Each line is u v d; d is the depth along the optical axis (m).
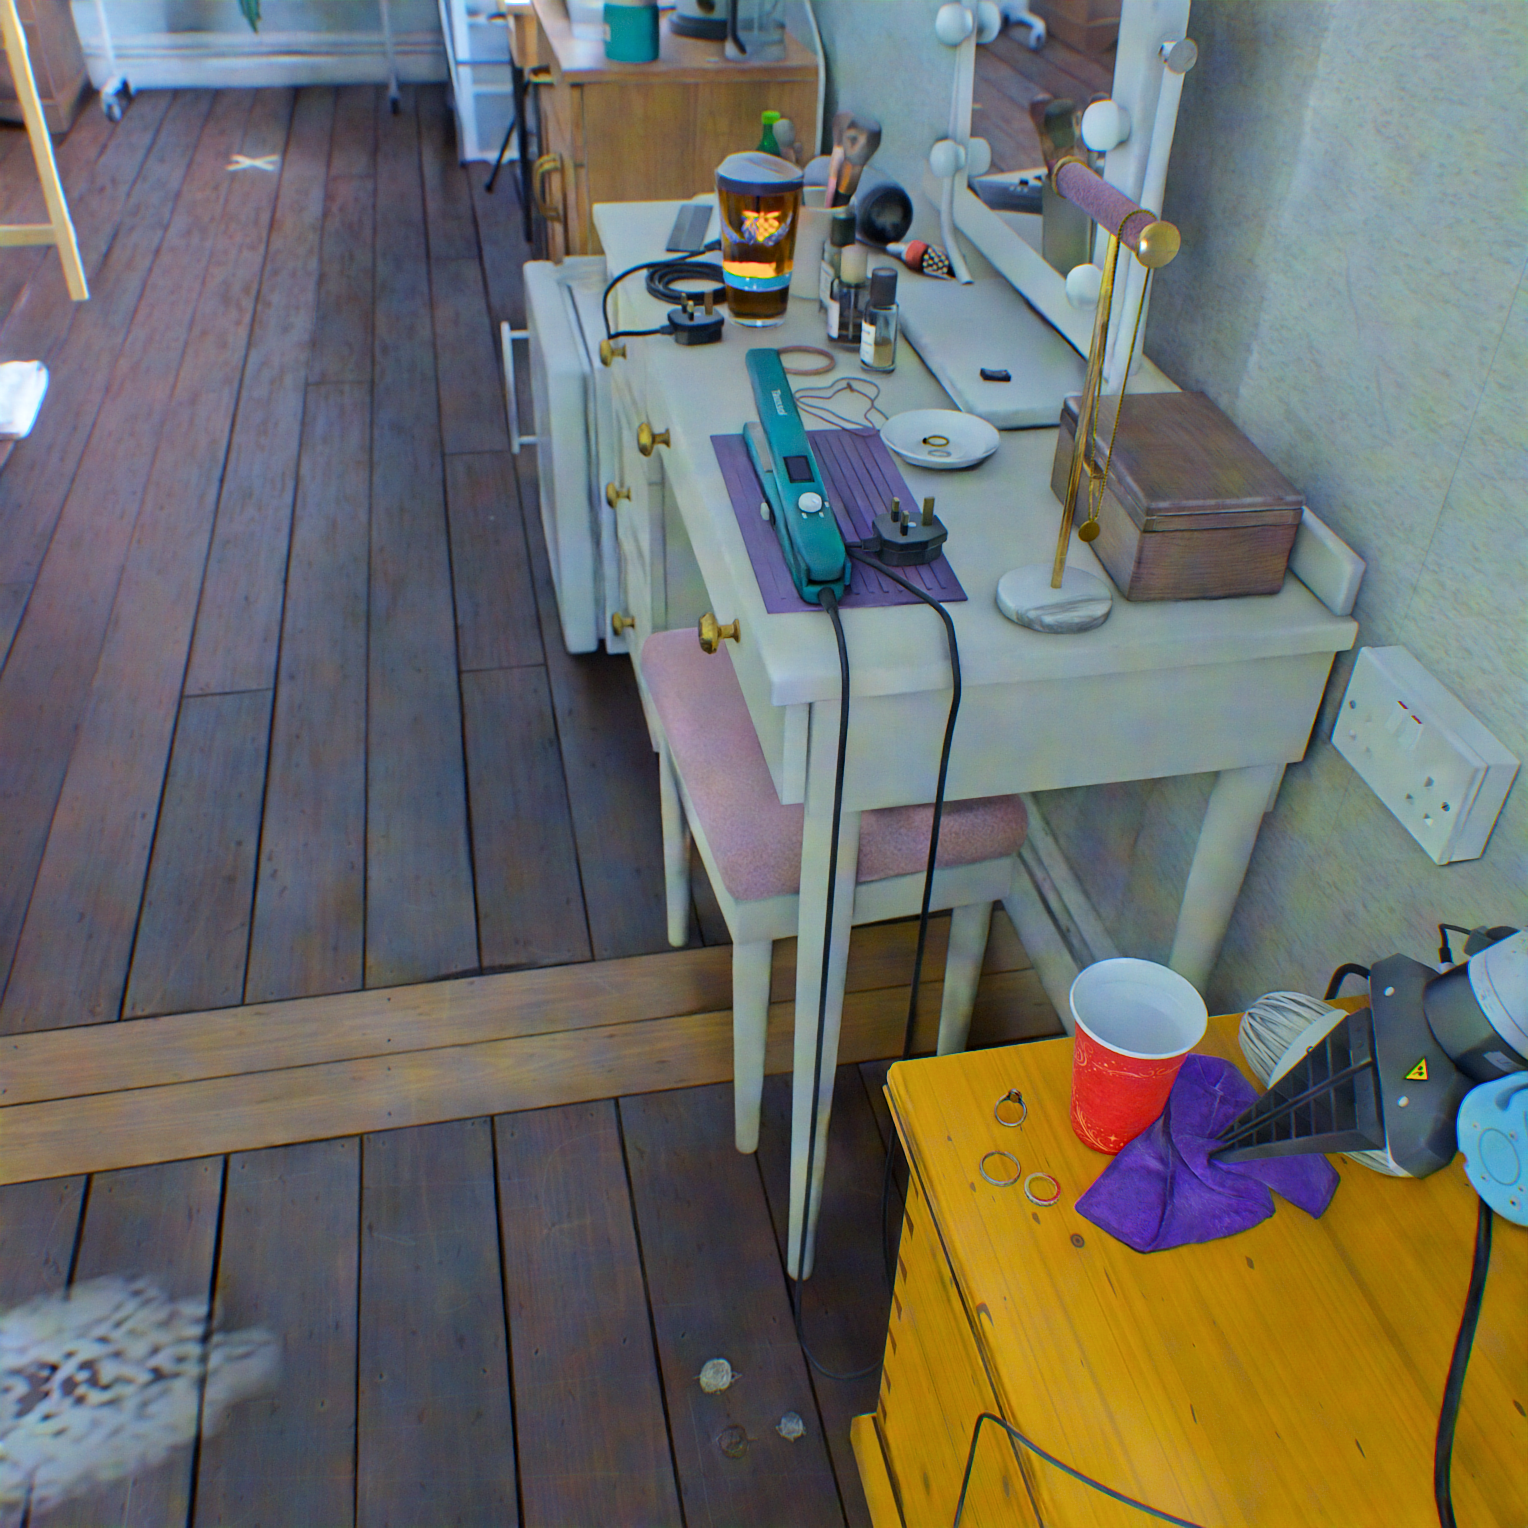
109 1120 1.604
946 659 1.010
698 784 1.394
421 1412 1.348
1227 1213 0.865
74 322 3.454
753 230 1.423
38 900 1.878
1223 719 1.107
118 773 2.091
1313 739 1.186
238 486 2.808
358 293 3.656
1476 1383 0.792
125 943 1.820
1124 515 1.062
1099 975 0.890
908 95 2.023
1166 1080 0.859
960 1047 1.575
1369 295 1.054
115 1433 1.325
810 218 1.512
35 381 3.081
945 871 1.390
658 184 2.404
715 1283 1.463
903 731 1.050
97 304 3.551
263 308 3.556
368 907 1.884
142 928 1.843
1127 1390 0.784
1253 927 1.315
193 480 2.823
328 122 4.944
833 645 1.020
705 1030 1.731
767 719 1.089
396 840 1.991
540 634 2.415
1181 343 1.334
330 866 1.944
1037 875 1.780
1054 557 1.129
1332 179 1.083
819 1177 1.367
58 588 2.491
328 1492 1.288
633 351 1.745
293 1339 1.403
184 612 2.441
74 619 2.414
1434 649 1.023
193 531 2.662
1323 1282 0.840
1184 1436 0.764
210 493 2.782
